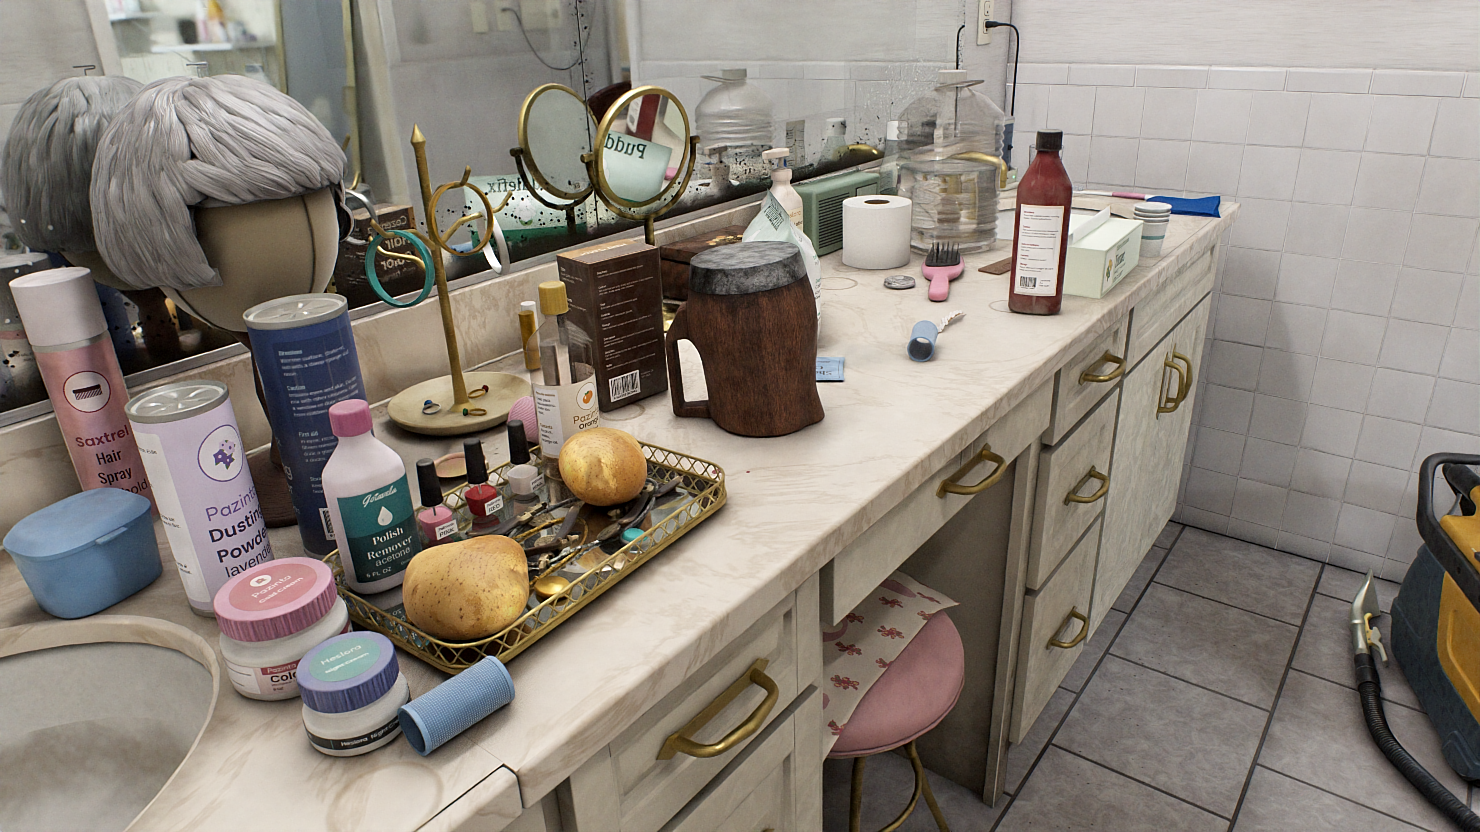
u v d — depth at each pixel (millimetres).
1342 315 1941
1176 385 1850
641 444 923
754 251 910
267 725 570
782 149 1446
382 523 659
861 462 869
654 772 693
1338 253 1907
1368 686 1688
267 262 717
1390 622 1919
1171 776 1570
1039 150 1170
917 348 1134
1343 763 1575
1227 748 1622
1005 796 1548
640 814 677
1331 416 2019
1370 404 1963
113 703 705
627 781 665
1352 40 1776
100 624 681
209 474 640
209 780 529
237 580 608
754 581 696
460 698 547
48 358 731
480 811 509
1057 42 2124
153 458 626
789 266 874
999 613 1402
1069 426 1316
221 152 669
